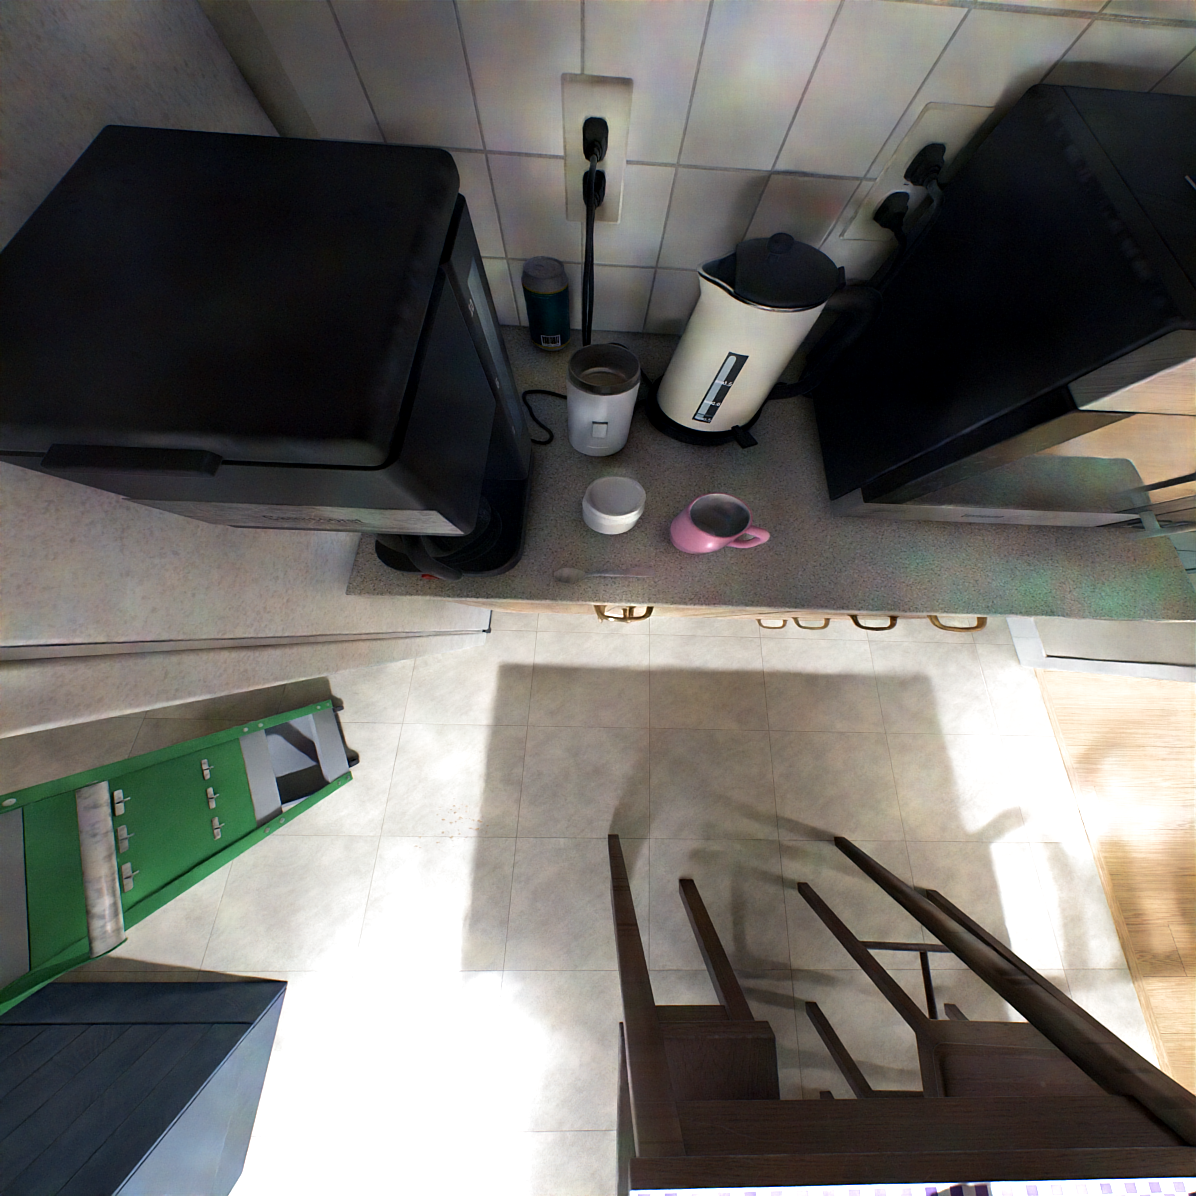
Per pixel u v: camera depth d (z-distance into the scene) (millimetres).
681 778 1182
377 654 559
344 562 469
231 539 318
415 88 321
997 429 285
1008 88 311
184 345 132
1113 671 1111
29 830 505
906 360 373
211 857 681
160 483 162
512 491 438
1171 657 1010
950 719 1276
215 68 283
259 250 148
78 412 121
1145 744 1278
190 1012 903
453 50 299
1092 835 1179
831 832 1153
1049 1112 498
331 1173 883
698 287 500
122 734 1153
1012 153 286
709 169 371
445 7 278
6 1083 760
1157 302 207
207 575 300
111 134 168
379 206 160
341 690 1221
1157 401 228
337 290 143
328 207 158
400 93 324
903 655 1340
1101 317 230
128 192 156
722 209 406
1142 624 1066
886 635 1361
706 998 1014
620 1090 635
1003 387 283
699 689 1271
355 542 489
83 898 521
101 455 123
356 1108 919
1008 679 1329
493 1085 943
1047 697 1312
